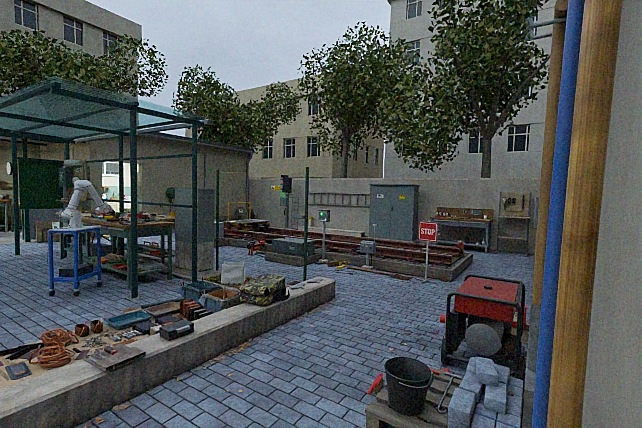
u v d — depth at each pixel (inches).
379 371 97.71
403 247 275.47
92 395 75.10
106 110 164.18
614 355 16.49
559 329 10.73
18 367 93.61
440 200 357.50
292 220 471.22
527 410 29.35
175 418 75.63
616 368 15.99
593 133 9.97
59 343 107.17
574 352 10.42
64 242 243.06
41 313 136.00
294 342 114.92
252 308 120.97
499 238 327.81
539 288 31.96
